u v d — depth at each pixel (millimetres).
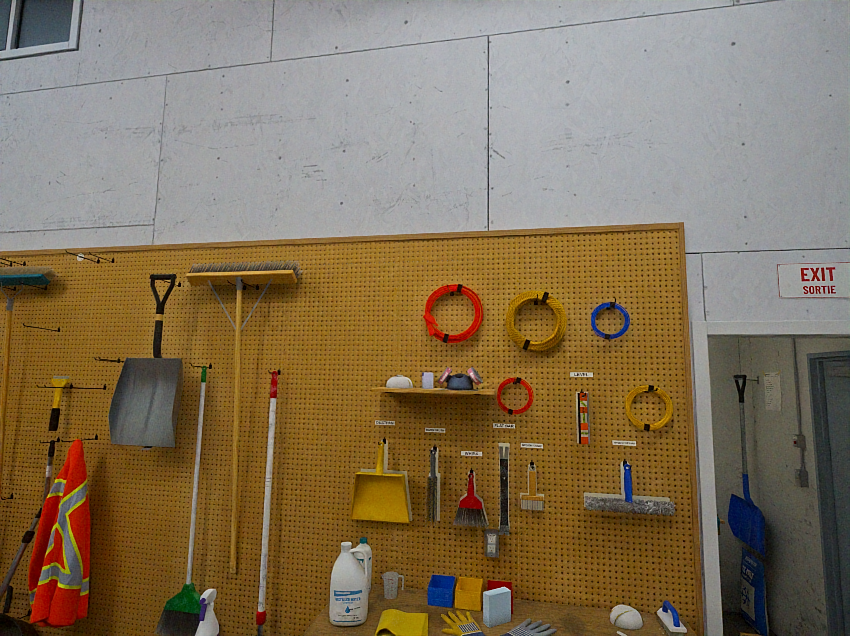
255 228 2583
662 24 2283
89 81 2927
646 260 2146
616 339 2131
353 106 2554
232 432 2440
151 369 2443
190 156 2719
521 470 2145
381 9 2591
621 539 2033
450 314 2291
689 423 2028
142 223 2729
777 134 2125
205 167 2691
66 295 2742
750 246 2093
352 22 2617
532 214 2297
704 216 2144
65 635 2490
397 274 2367
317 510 2306
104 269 2711
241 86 2708
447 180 2402
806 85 2126
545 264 2231
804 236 2056
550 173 2304
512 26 2432
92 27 2973
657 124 2232
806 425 3033
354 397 2336
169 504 2462
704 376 2056
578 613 1959
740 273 2087
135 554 2466
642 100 2259
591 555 2048
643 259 2149
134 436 2378
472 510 2126
